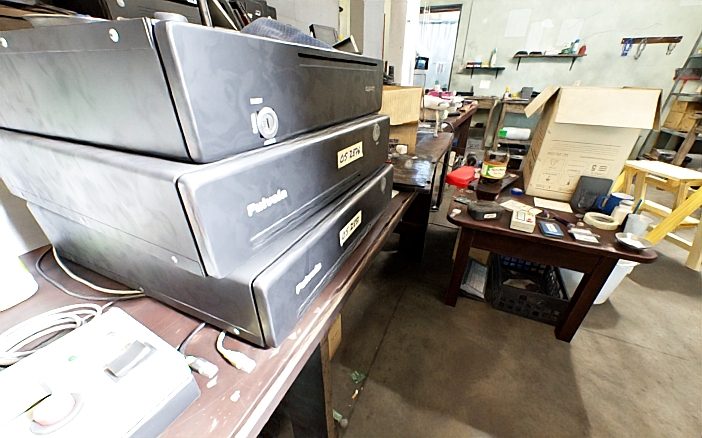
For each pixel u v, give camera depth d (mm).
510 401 1008
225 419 228
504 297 1480
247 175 224
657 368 1132
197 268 225
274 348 288
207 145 198
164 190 195
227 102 207
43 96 245
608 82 3802
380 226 527
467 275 1526
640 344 1234
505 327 1308
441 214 2380
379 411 971
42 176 295
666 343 1241
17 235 429
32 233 443
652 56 3527
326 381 545
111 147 241
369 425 932
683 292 1543
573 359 1163
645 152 3960
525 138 4266
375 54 2984
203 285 273
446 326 1308
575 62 3853
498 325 1318
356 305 1420
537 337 1260
